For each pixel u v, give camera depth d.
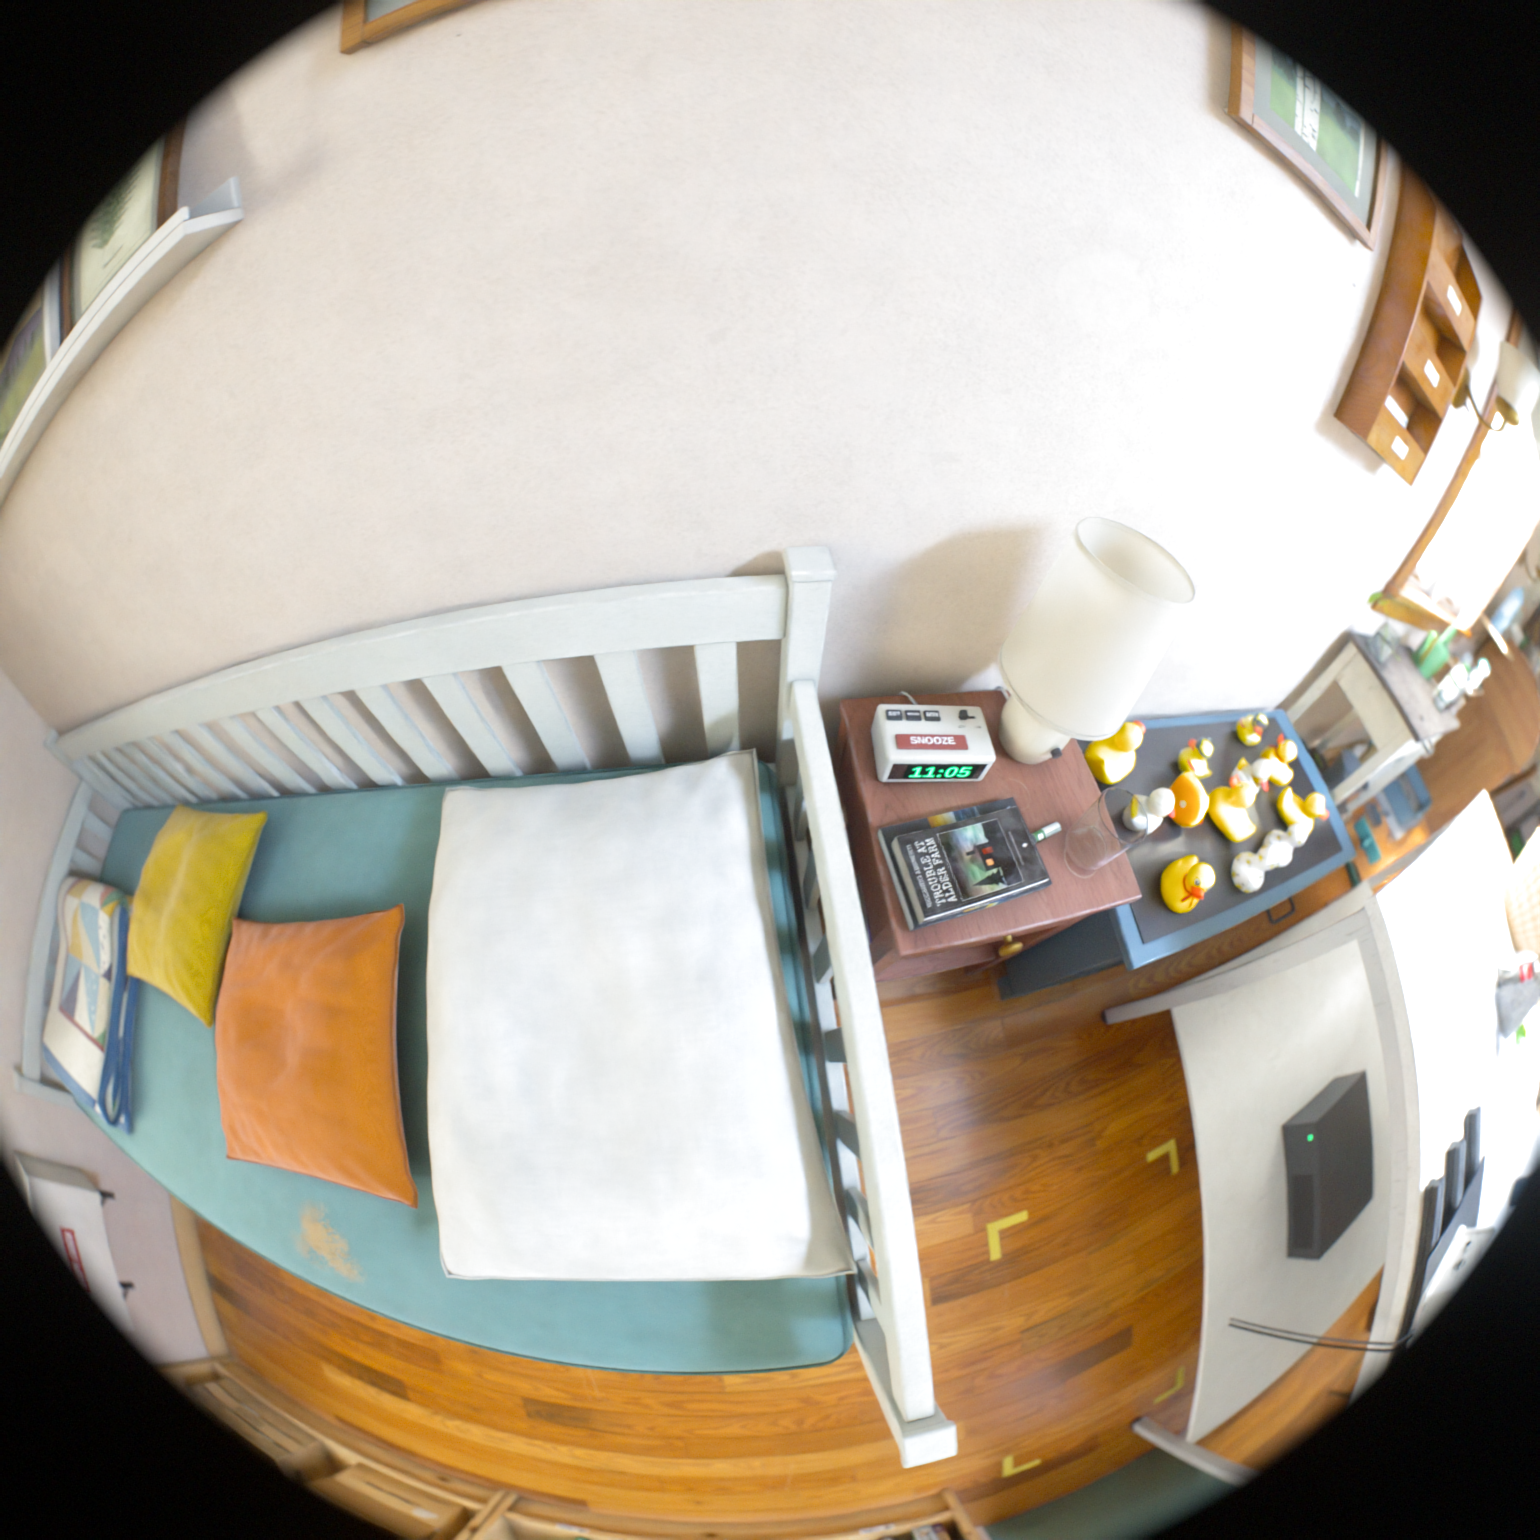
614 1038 0.425
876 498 0.499
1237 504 0.481
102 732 0.425
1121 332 0.318
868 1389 0.488
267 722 0.558
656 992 0.442
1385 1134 0.409
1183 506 0.496
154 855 0.466
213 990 0.425
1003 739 0.674
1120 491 0.487
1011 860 0.554
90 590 0.263
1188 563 0.581
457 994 0.425
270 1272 0.388
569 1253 0.301
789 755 0.784
